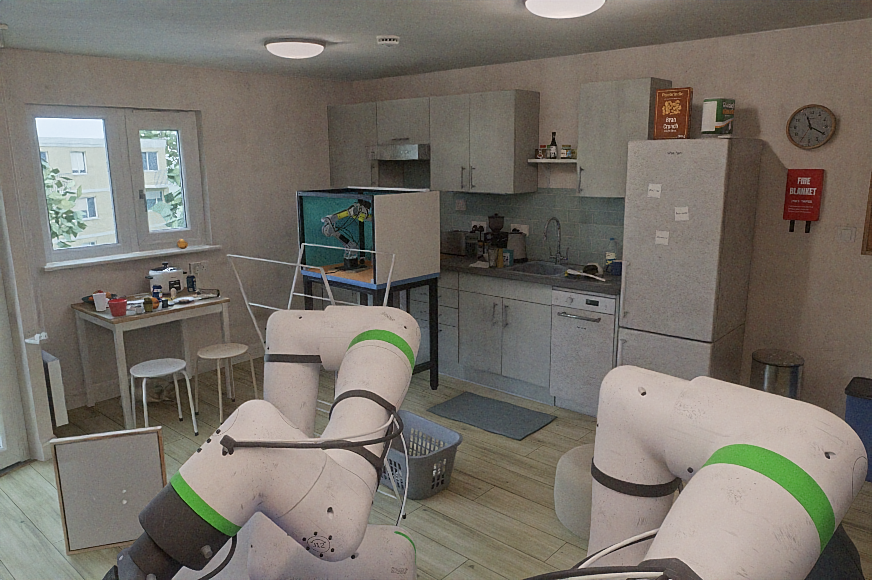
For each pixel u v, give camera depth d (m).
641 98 3.868
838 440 0.631
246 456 0.745
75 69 4.222
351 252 4.672
